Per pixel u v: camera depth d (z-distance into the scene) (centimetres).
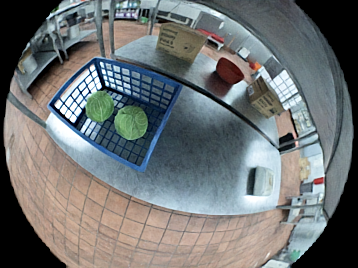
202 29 204.8
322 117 17.6
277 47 31.9
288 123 253.3
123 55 65.2
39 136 33.8
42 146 34.1
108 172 37.2
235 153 63.2
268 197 60.9
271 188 54.5
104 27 126.3
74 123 34.9
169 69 72.7
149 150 24.3
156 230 49.9
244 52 257.5
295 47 10.8
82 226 29.6
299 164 200.4
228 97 83.6
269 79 150.6
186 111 62.0
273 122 111.6
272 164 77.3
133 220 48.6
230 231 61.8
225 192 50.9
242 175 59.0
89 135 38.4
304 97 50.0
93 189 47.2
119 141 43.9
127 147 44.3
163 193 41.8
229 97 84.3
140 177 41.5
